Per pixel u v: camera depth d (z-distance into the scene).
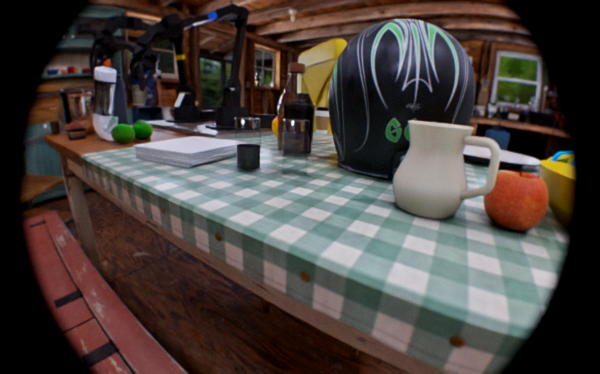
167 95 3.317
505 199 0.214
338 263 0.171
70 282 0.507
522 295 0.134
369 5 3.039
